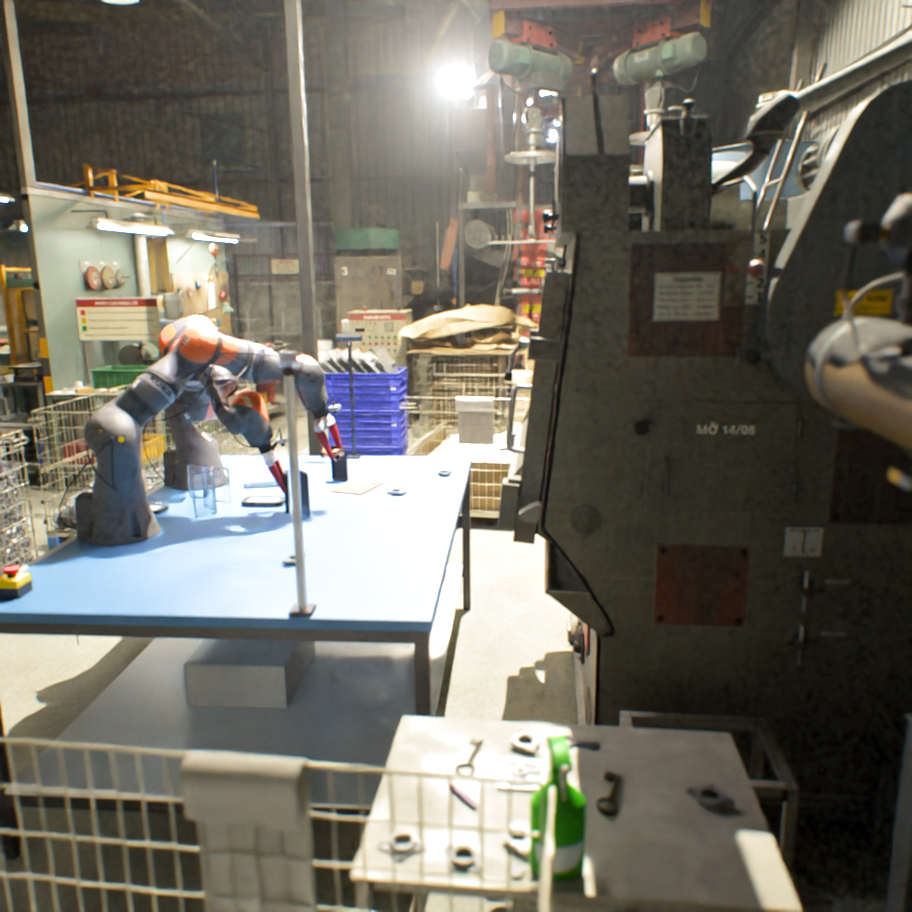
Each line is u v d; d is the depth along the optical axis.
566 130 2.102
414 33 10.612
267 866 1.371
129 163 11.443
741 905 1.357
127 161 11.418
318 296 11.429
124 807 2.272
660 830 1.541
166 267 7.985
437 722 1.923
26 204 5.989
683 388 2.170
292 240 11.399
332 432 3.064
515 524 2.498
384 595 2.228
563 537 2.302
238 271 11.608
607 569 2.308
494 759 1.774
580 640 3.014
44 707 3.177
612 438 2.223
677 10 6.821
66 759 2.437
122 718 2.660
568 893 1.388
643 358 2.165
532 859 1.422
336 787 2.286
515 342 8.011
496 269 9.708
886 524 2.184
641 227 2.932
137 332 6.542
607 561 2.303
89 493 2.751
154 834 2.443
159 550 2.621
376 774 2.343
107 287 6.944
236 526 2.862
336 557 2.533
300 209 5.238
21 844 2.373
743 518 2.230
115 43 11.083
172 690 2.836
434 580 2.331
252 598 2.220
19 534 4.272
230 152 11.220
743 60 9.433
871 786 2.362
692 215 2.445
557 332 2.353
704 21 6.664
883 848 2.272
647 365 2.168
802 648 2.214
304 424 9.145
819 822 2.454
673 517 2.252
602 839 1.519
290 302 11.494
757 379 2.142
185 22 10.935
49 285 6.232
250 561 2.508
